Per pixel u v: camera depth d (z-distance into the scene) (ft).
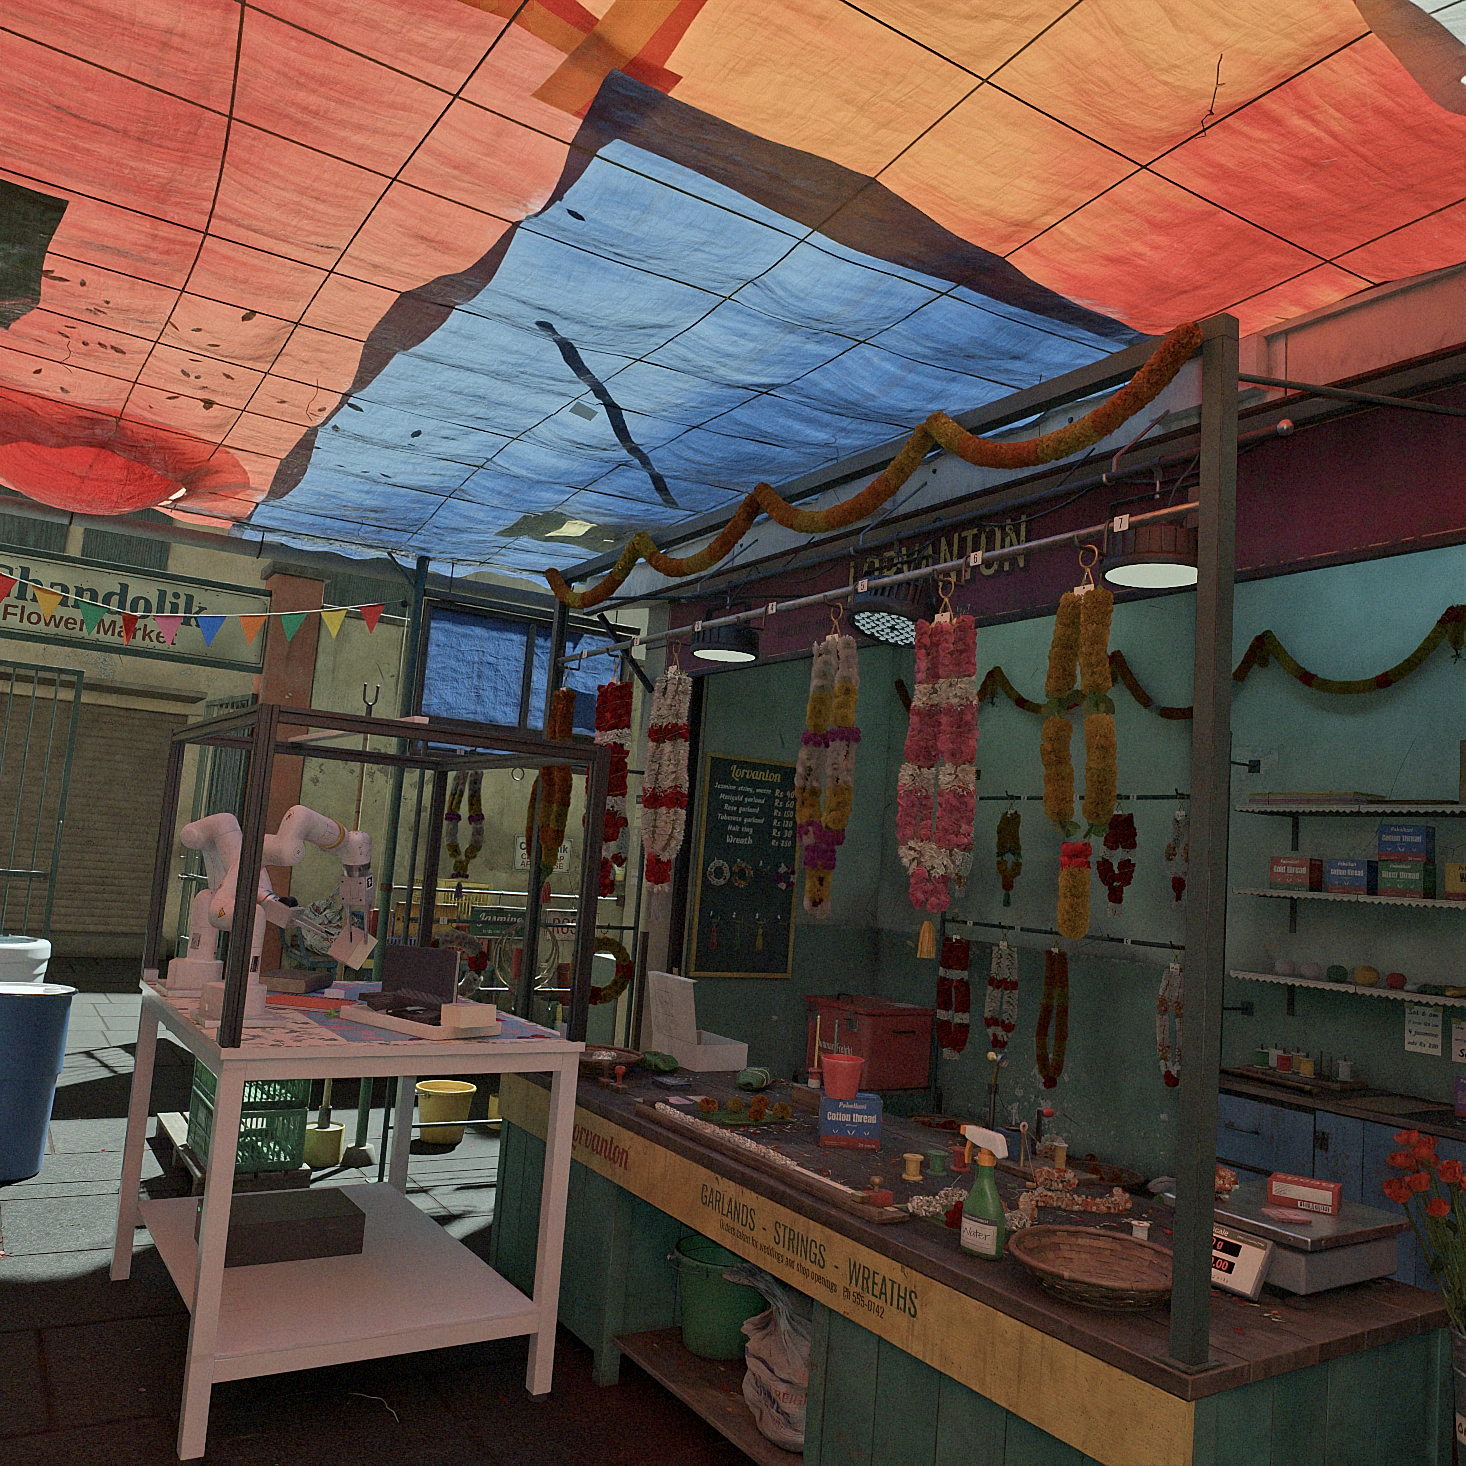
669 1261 10.374
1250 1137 12.841
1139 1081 15.977
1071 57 5.912
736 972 19.279
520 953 12.945
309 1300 9.753
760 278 8.431
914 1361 7.204
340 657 24.598
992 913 18.649
